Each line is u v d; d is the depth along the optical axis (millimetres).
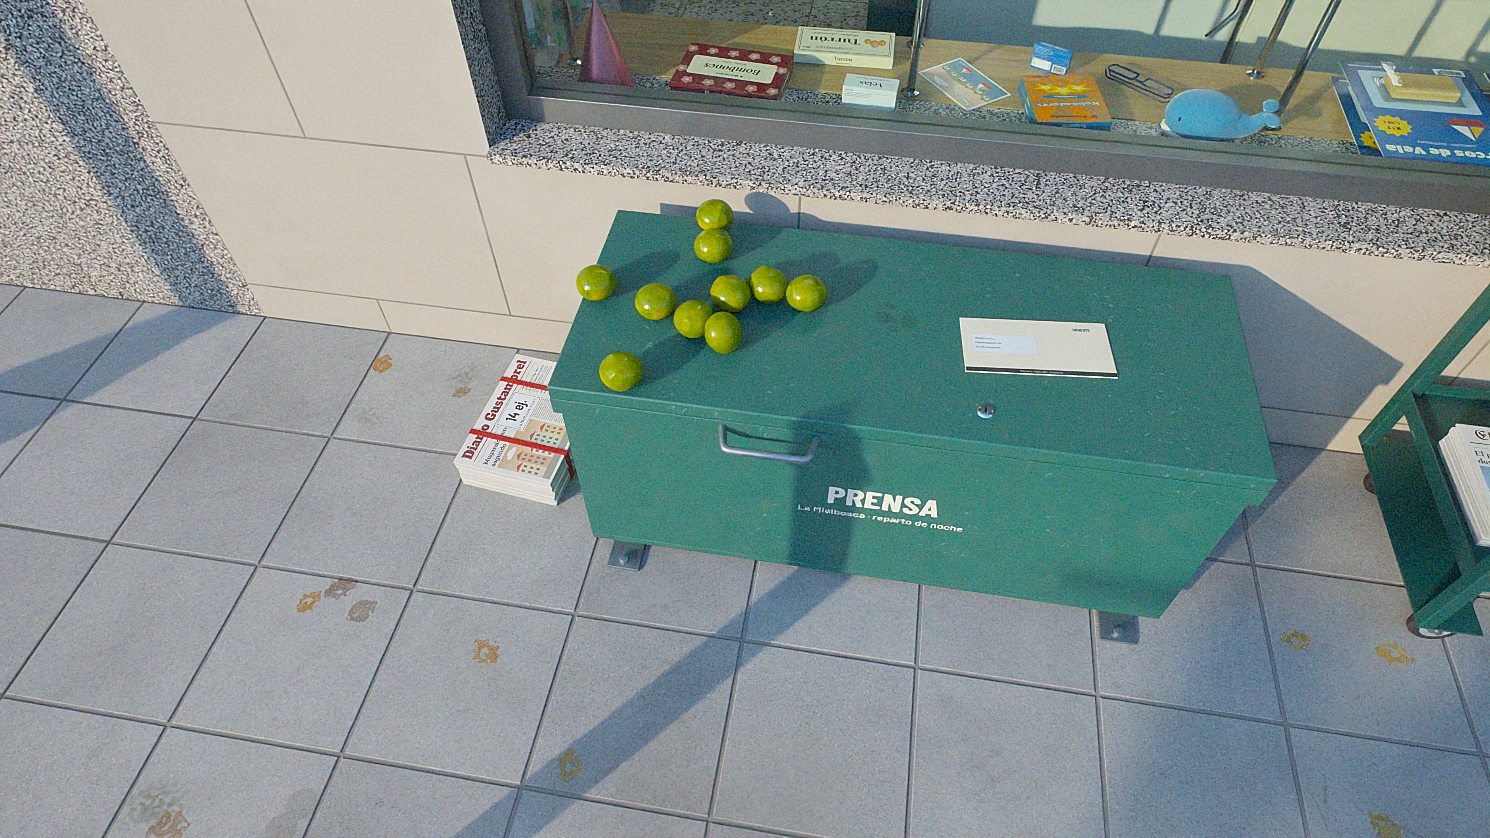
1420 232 1456
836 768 1445
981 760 1453
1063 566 1482
